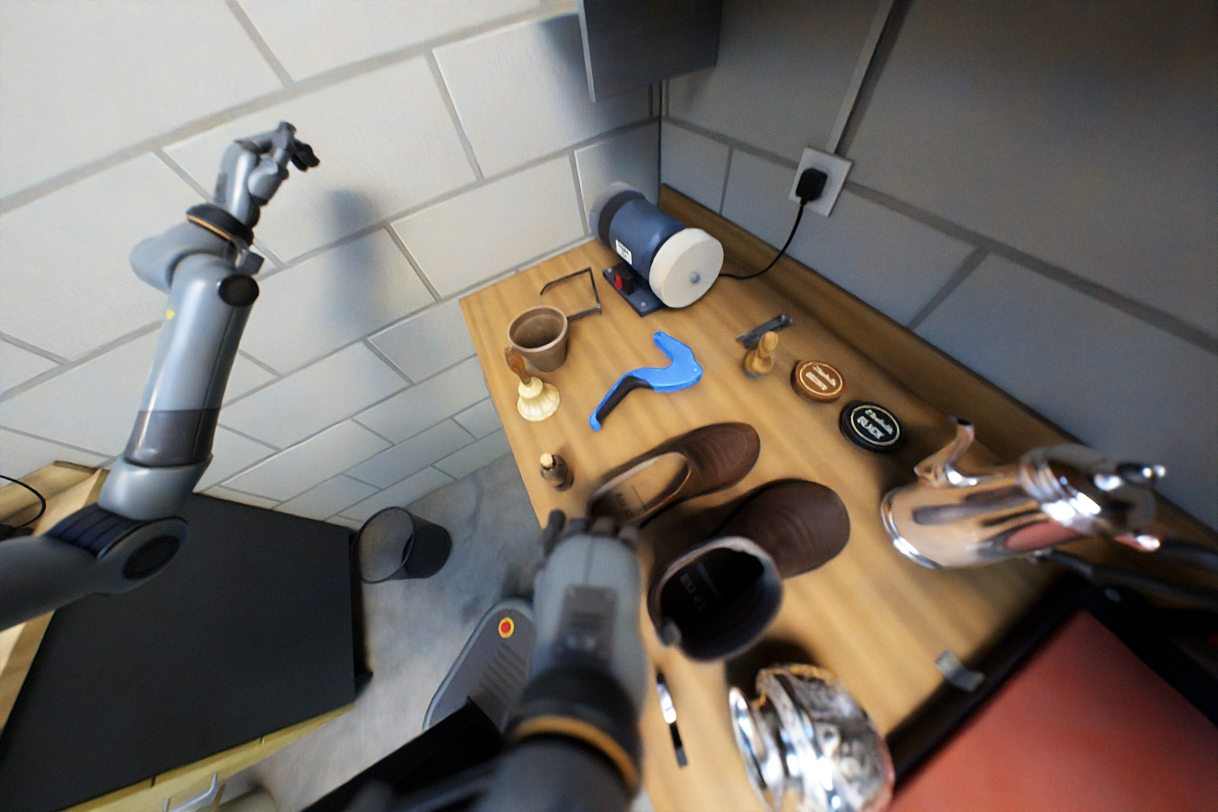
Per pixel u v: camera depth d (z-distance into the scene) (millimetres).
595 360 620
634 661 158
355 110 493
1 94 326
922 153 356
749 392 529
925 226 387
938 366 430
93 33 331
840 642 332
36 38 314
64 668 505
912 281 429
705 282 585
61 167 384
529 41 530
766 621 224
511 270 847
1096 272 277
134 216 450
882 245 443
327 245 608
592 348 639
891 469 424
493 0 475
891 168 390
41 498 611
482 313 758
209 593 767
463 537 1326
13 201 382
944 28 292
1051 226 291
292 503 1073
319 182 535
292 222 555
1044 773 229
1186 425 263
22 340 476
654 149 784
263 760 978
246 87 421
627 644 164
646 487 445
